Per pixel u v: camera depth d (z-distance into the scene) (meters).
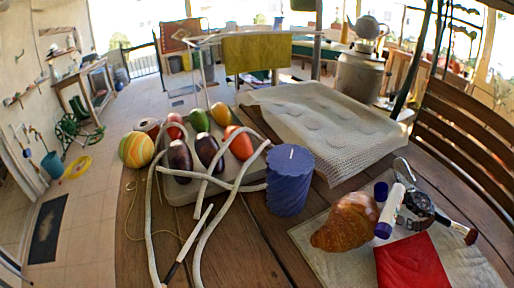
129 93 3.178
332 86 2.990
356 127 0.454
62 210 0.990
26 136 0.952
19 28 0.607
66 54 1.804
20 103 0.854
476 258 0.149
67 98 1.884
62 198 1.086
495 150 0.322
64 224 0.900
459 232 0.192
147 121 0.462
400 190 0.235
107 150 1.678
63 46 1.684
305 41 1.312
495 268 0.106
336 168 0.333
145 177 0.367
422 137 0.666
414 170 0.360
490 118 0.323
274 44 0.794
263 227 0.280
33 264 0.520
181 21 2.502
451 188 0.296
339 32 3.187
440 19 0.514
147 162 0.386
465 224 0.215
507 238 0.131
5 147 0.647
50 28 1.226
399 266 0.196
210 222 0.287
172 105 2.502
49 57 1.351
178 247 0.249
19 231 0.658
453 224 0.207
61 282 0.546
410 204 0.221
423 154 0.402
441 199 0.279
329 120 0.501
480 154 0.394
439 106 0.535
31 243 0.639
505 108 0.864
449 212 0.249
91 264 0.730
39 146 1.166
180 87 3.133
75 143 1.814
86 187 1.238
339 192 0.329
